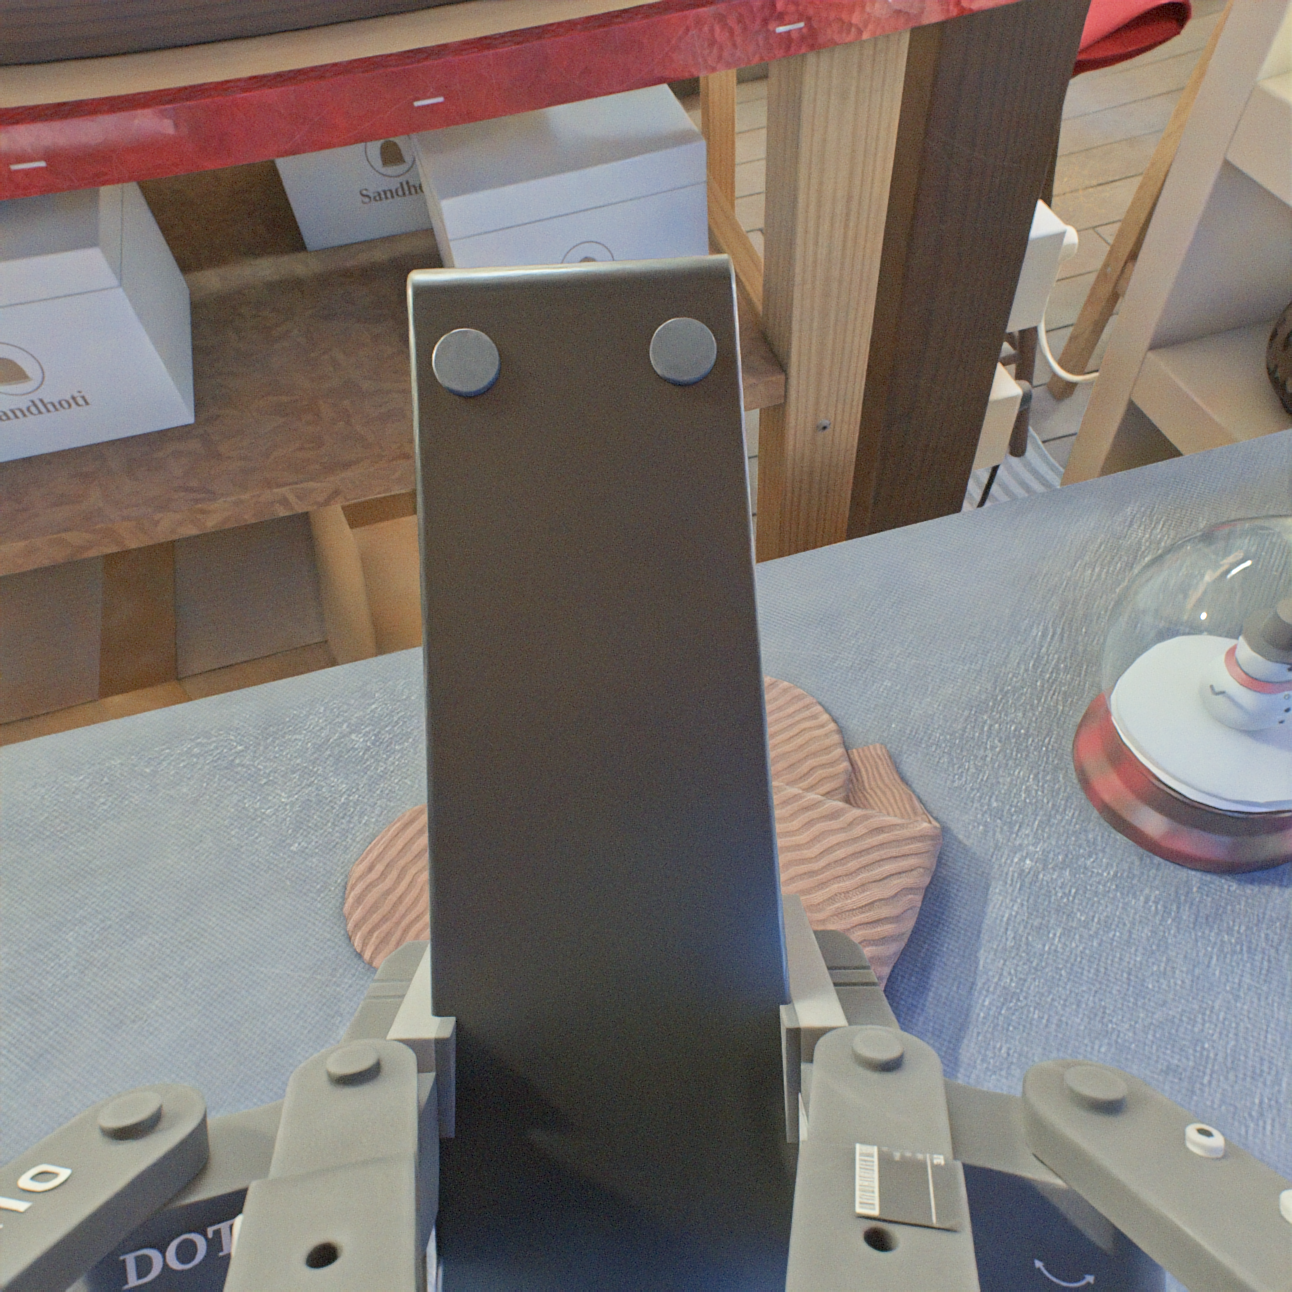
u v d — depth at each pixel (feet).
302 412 1.816
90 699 2.230
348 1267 0.236
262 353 1.932
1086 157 7.513
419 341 0.410
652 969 0.377
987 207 2.526
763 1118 0.371
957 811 1.089
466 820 0.384
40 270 1.573
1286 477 1.350
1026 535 1.325
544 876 0.382
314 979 1.030
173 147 1.168
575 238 1.694
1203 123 1.898
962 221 2.537
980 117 2.352
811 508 2.048
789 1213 0.367
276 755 1.202
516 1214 0.366
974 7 1.277
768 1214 0.367
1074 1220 0.305
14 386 1.692
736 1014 0.375
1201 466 1.375
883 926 0.951
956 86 2.285
